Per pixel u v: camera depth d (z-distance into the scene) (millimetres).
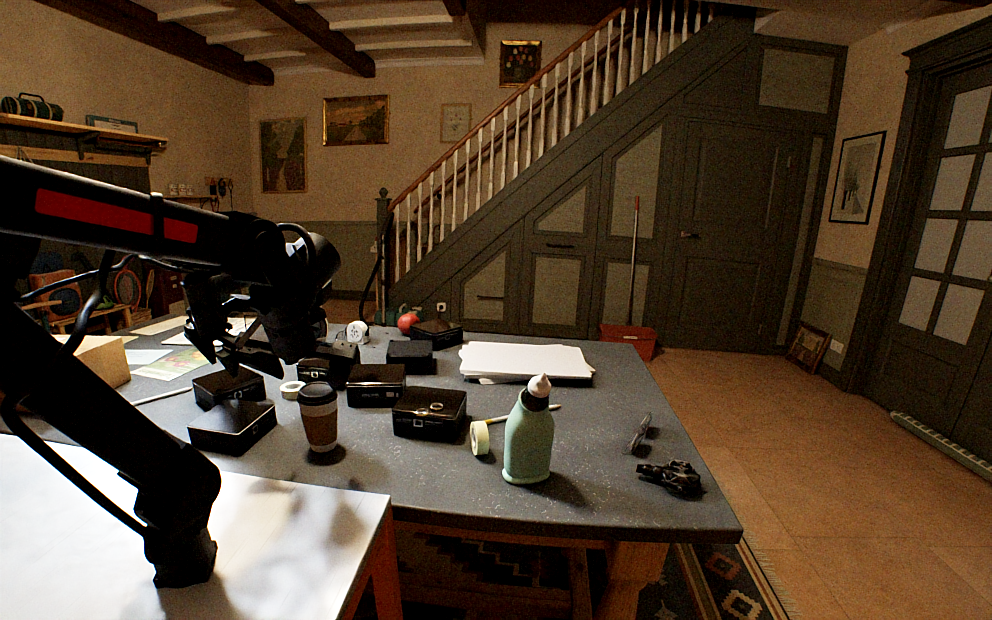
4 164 213
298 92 4523
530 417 600
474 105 4415
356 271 5131
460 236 3800
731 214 3485
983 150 1981
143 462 326
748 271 3617
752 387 3035
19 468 510
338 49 3502
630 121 3347
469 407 874
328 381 546
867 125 2783
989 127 1941
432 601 1159
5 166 213
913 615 1143
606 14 3976
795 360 3583
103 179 2935
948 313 2231
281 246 420
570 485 633
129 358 1014
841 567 1360
